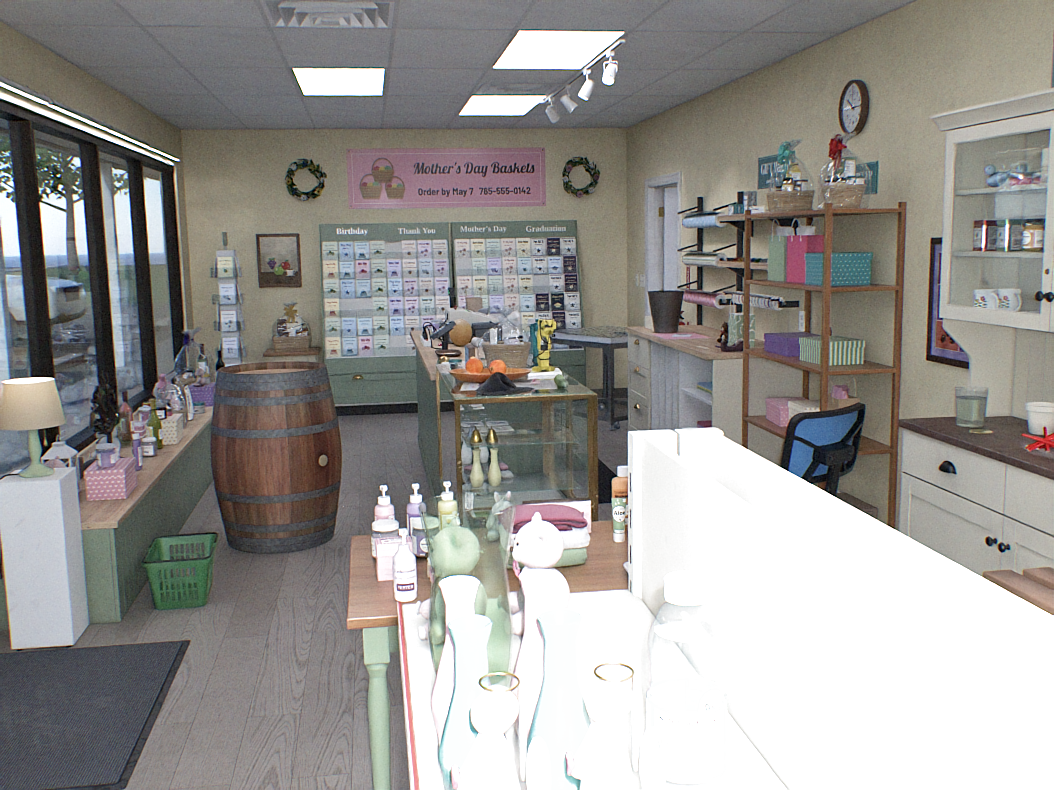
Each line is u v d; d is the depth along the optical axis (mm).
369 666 2486
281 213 9854
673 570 1249
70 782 3164
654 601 1342
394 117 9005
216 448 5471
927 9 4734
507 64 6377
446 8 4811
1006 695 590
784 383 6250
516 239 10117
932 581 840
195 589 4676
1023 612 722
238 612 4624
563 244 10180
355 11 4765
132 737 3447
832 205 4929
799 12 5044
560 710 880
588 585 2612
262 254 9871
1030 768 570
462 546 1249
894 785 724
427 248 9986
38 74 5431
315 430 5464
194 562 4629
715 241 7745
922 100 4808
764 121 6707
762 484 1202
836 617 806
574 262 10163
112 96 7026
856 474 5621
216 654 4155
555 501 3050
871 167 5302
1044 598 1083
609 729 756
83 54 5789
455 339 6821
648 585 1369
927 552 852
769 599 943
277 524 5447
